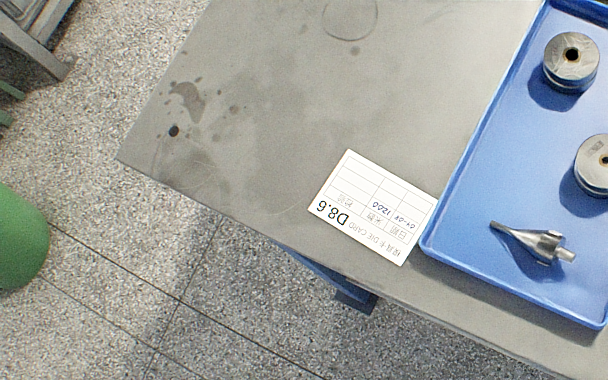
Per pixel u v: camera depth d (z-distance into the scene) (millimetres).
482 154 633
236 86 653
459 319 599
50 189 1511
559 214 620
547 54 625
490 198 623
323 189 624
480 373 1422
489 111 631
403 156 635
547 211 621
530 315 601
